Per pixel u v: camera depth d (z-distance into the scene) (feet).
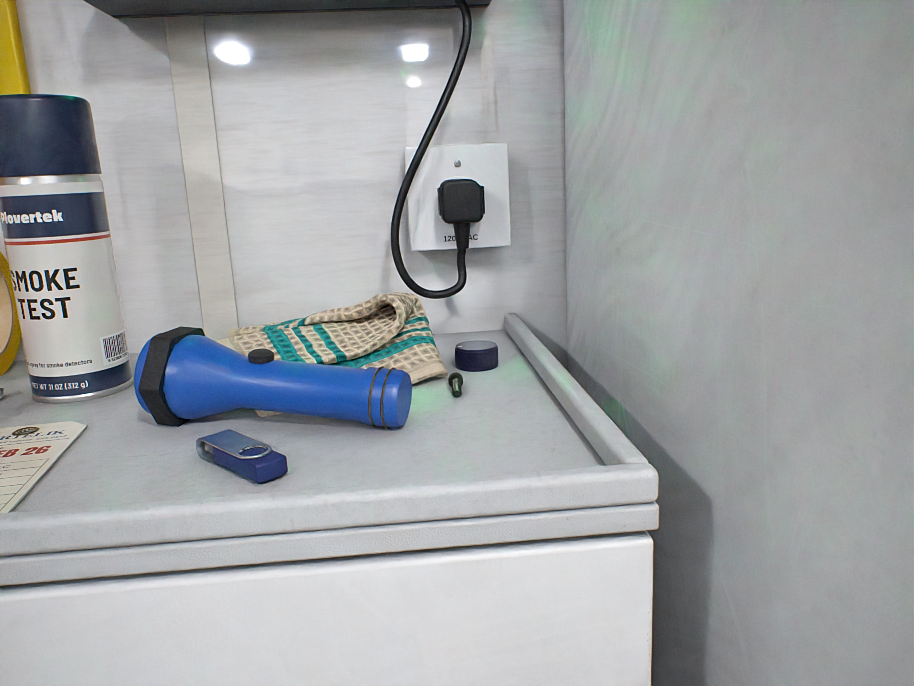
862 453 0.786
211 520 0.949
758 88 0.955
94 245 1.599
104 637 0.972
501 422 1.357
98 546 0.945
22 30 1.861
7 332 1.940
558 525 0.994
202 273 2.025
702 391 1.197
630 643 1.046
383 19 1.931
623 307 1.589
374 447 1.263
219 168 1.969
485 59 1.975
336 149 1.993
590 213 1.806
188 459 1.248
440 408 1.454
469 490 0.973
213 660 0.994
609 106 1.597
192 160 1.957
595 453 1.191
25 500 1.113
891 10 0.698
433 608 1.006
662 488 1.416
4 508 1.074
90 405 1.584
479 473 1.134
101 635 0.971
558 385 1.432
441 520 0.987
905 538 0.726
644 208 1.417
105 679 0.986
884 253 0.730
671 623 1.414
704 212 1.145
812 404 0.876
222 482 1.145
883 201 0.726
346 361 1.656
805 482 0.903
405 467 1.170
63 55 1.882
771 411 0.975
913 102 0.676
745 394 1.047
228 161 1.975
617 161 1.566
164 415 1.392
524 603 1.016
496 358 1.725
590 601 1.025
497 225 1.968
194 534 0.951
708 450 1.188
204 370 1.364
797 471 0.920
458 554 0.998
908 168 0.688
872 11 0.725
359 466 1.183
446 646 1.021
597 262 1.771
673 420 1.335
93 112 1.919
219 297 2.044
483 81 1.987
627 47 1.455
